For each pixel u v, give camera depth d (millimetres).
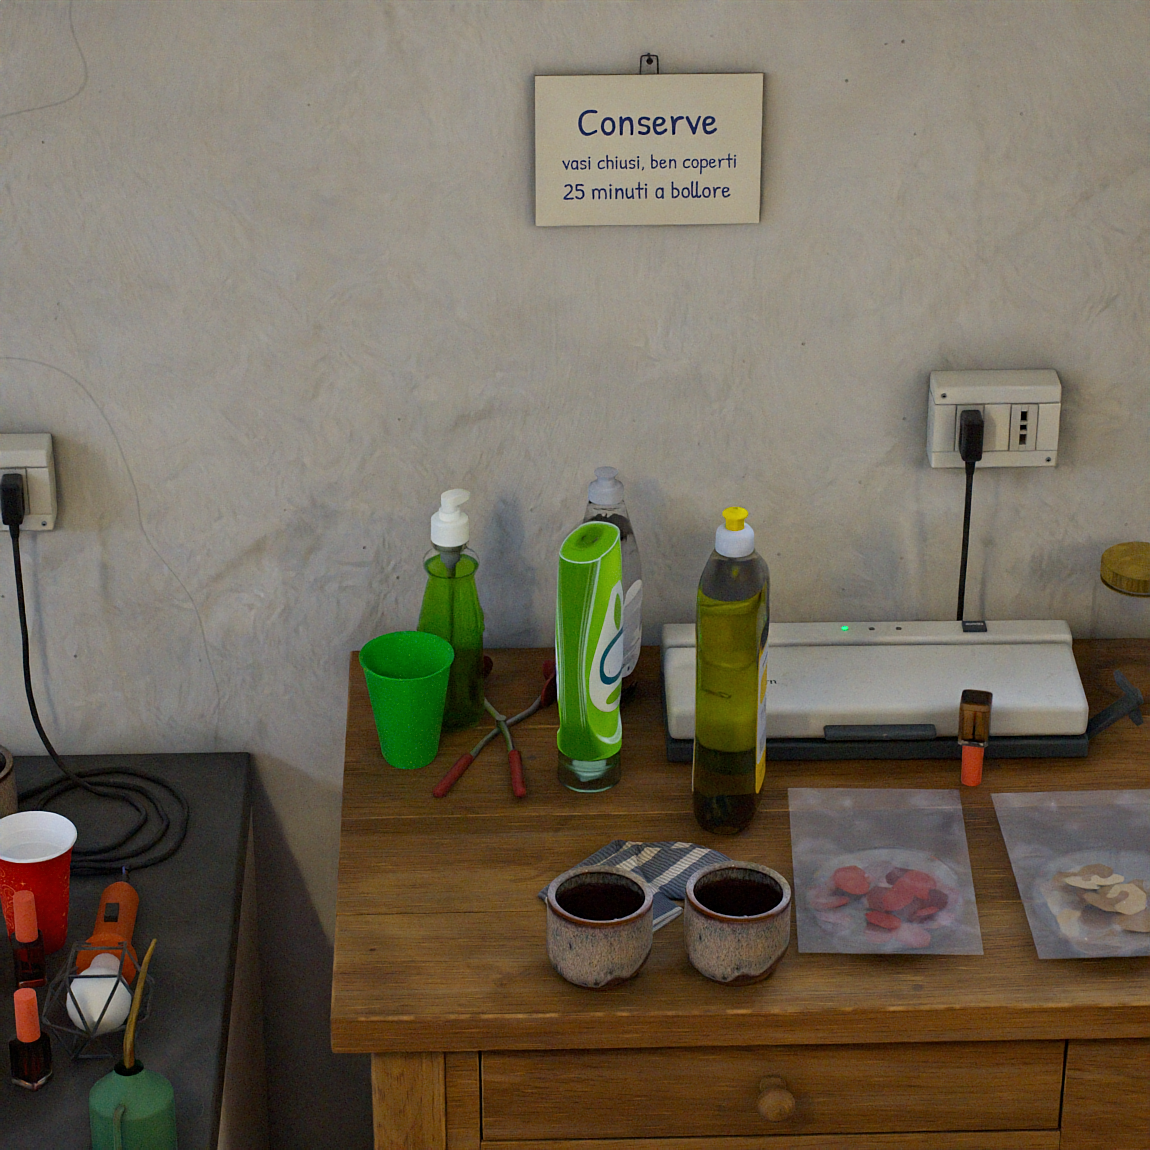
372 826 2937
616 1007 2701
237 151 2980
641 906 2734
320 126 2972
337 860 3331
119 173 2985
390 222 3017
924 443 3136
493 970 2746
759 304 3066
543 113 2962
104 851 3101
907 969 2747
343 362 3078
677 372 3095
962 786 2995
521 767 2997
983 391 3067
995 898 2838
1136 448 3144
